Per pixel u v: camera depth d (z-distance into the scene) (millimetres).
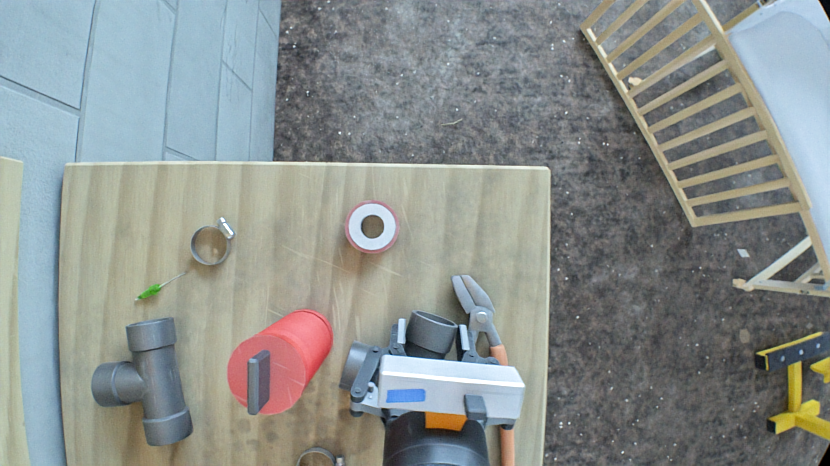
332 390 432
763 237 1260
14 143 385
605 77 1284
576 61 1287
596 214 1271
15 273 375
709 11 871
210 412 433
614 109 1281
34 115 410
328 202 439
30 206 412
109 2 516
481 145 1282
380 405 253
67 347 437
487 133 1283
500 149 1281
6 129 373
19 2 363
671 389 1249
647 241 1266
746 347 1249
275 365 307
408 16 1299
